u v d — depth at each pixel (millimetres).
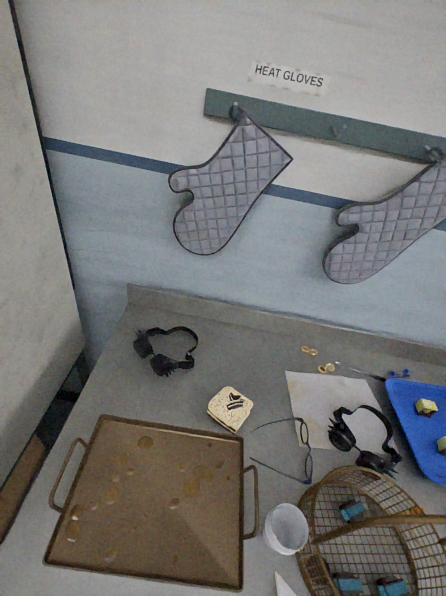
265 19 453
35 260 603
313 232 676
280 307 840
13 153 487
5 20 422
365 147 540
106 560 434
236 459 570
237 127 509
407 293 754
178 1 451
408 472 608
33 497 479
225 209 603
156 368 661
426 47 451
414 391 753
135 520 475
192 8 455
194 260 769
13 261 538
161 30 476
